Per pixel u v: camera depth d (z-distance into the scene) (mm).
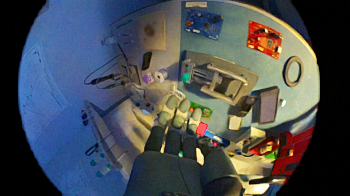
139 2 525
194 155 116
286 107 82
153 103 534
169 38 257
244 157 289
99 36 445
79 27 269
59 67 248
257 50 115
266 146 144
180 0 157
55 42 148
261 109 150
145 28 277
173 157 88
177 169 67
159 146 118
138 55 409
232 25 127
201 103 320
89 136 491
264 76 127
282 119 97
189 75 219
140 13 254
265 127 160
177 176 54
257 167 221
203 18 159
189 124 182
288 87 70
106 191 165
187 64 237
